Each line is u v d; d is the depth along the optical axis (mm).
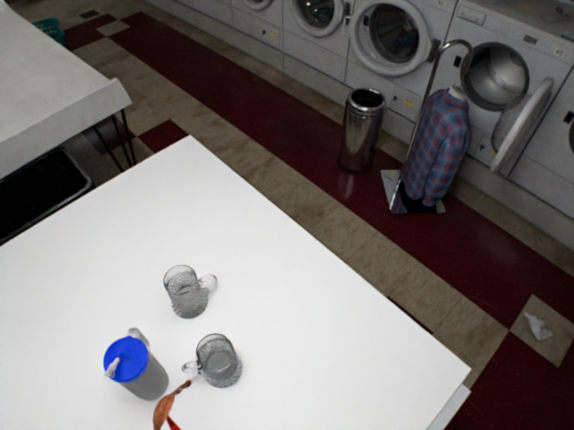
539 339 1864
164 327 1000
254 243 1169
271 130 2889
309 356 958
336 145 2789
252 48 3503
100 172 2618
